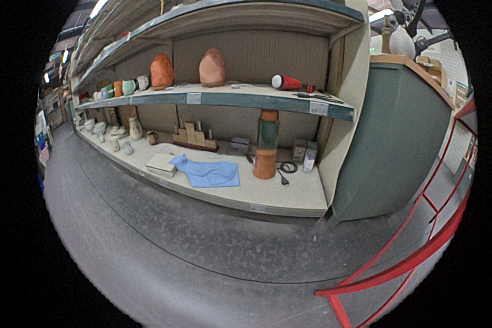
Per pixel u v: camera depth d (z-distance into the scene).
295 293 0.264
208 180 0.608
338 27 0.421
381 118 0.307
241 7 0.366
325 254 0.417
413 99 0.205
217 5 0.292
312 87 0.528
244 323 0.133
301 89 0.644
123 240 0.318
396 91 0.226
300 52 0.635
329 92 0.654
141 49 0.713
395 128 0.259
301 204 0.510
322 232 0.531
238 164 0.737
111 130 0.994
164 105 0.917
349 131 0.432
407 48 0.168
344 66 0.463
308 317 0.134
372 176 0.342
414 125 0.234
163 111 0.943
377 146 0.320
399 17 0.138
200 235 0.505
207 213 0.627
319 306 0.176
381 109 0.306
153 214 0.539
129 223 0.425
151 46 0.700
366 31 0.255
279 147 0.916
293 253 0.448
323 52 0.663
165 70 0.542
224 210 0.612
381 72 0.285
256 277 0.347
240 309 0.200
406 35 0.149
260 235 0.540
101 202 0.431
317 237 0.509
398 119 0.246
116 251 0.234
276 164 0.752
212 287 0.282
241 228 0.570
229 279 0.330
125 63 0.784
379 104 0.315
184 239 0.466
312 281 0.305
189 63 0.748
